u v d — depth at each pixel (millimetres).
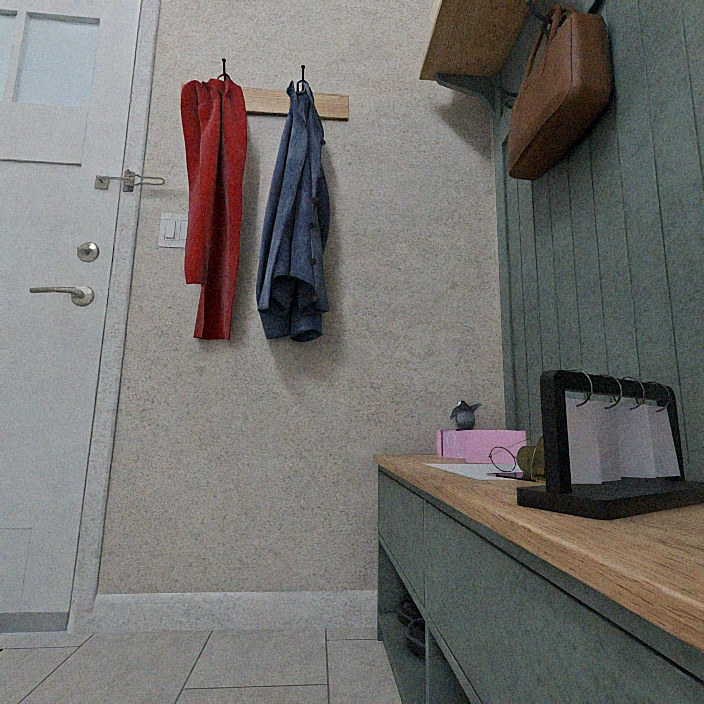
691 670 210
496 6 1242
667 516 390
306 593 1256
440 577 618
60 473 1263
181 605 1218
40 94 1477
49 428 1281
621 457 484
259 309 1259
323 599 1252
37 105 1449
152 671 1008
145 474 1281
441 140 1550
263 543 1275
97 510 1239
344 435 1347
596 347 910
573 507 384
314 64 1561
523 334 1235
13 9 1501
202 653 1090
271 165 1481
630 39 841
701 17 684
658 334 746
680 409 694
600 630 275
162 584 1235
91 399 1305
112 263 1372
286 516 1293
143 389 1321
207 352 1356
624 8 861
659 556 261
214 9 1566
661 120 756
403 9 1631
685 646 214
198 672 1006
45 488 1253
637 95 816
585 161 970
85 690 935
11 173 1414
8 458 1269
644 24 806
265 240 1295
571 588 307
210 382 1341
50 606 1204
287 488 1306
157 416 1311
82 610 1194
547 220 1124
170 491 1278
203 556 1256
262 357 1367
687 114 703
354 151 1515
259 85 1529
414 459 1079
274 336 1324
